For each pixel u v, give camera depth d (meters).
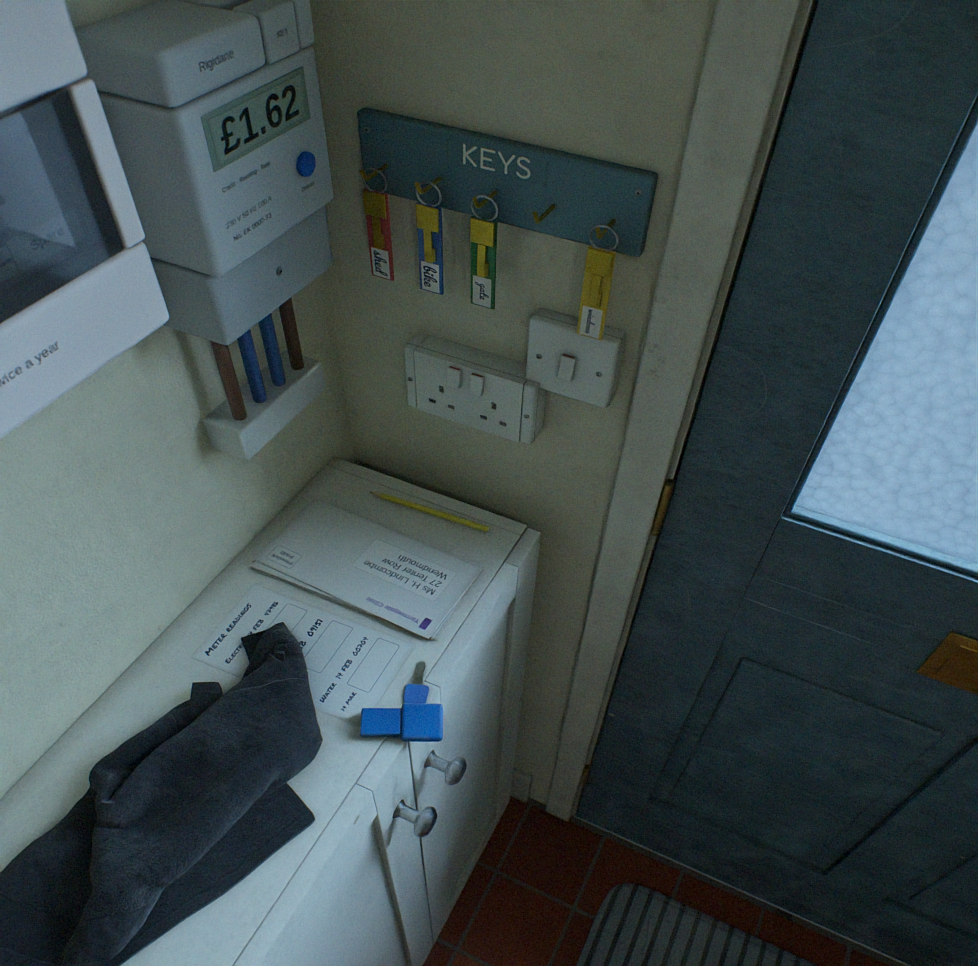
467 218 0.749
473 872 1.580
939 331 0.658
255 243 0.629
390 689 0.814
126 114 0.531
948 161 0.559
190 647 0.839
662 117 0.612
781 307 0.680
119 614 0.779
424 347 0.857
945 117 0.535
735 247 0.660
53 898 0.664
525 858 1.601
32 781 0.737
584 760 1.417
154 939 0.648
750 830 1.384
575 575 1.070
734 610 0.984
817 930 1.530
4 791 0.727
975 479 0.739
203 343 0.741
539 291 0.773
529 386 0.820
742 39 0.539
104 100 0.531
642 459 0.849
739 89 0.561
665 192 0.652
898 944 1.443
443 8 0.623
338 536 0.940
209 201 0.569
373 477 1.016
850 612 0.902
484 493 1.029
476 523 0.961
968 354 0.661
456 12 0.621
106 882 0.642
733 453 0.813
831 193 0.600
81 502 0.680
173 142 0.531
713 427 0.800
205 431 0.791
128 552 0.757
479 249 0.721
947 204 0.589
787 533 0.859
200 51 0.513
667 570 0.984
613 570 1.002
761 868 1.460
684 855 1.563
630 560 0.975
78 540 0.693
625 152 0.643
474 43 0.632
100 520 0.708
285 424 0.829
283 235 0.671
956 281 0.625
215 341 0.664
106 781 0.702
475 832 1.439
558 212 0.690
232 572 0.907
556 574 1.087
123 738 0.768
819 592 0.901
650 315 0.723
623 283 0.728
